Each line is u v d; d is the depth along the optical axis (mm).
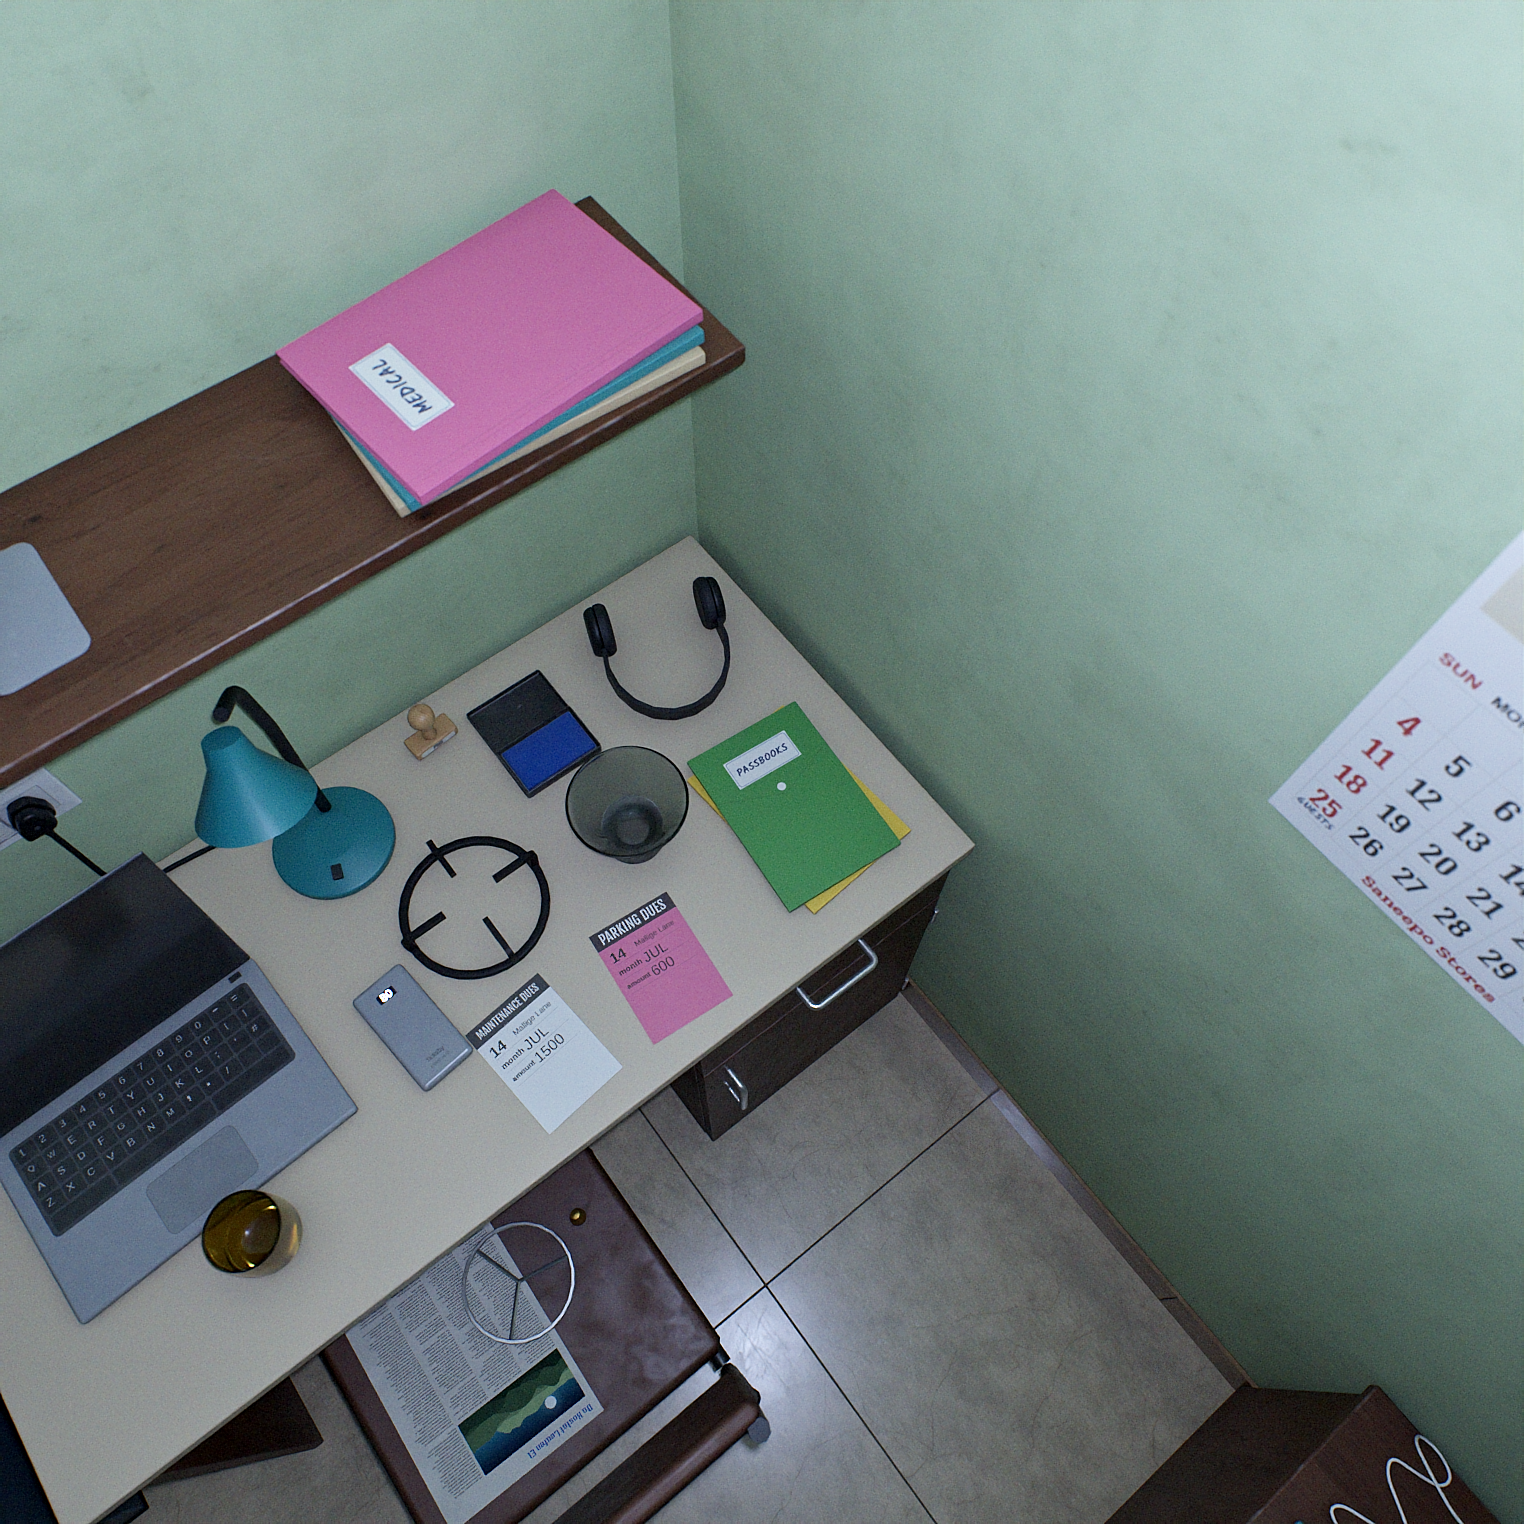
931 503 1137
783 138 1002
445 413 959
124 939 1237
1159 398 820
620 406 1010
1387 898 913
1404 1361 1349
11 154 794
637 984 1376
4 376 900
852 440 1191
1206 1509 1507
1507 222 572
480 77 967
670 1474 1082
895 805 1478
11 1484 1525
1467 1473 1380
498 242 1043
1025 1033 1754
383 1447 1434
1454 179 580
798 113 967
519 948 1394
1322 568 788
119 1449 1170
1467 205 582
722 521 1590
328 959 1386
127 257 893
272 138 896
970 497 1078
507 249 1039
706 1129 1949
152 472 975
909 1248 1957
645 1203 1983
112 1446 1171
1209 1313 1790
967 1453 1831
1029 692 1188
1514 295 588
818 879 1420
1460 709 754
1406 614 753
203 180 887
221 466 978
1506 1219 1034
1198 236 719
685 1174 2003
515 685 1539
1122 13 676
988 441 1008
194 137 860
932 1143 2029
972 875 1577
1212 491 829
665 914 1413
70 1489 1155
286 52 857
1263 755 946
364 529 952
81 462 979
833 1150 2023
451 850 1441
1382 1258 1255
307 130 909
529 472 983
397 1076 1329
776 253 1111
